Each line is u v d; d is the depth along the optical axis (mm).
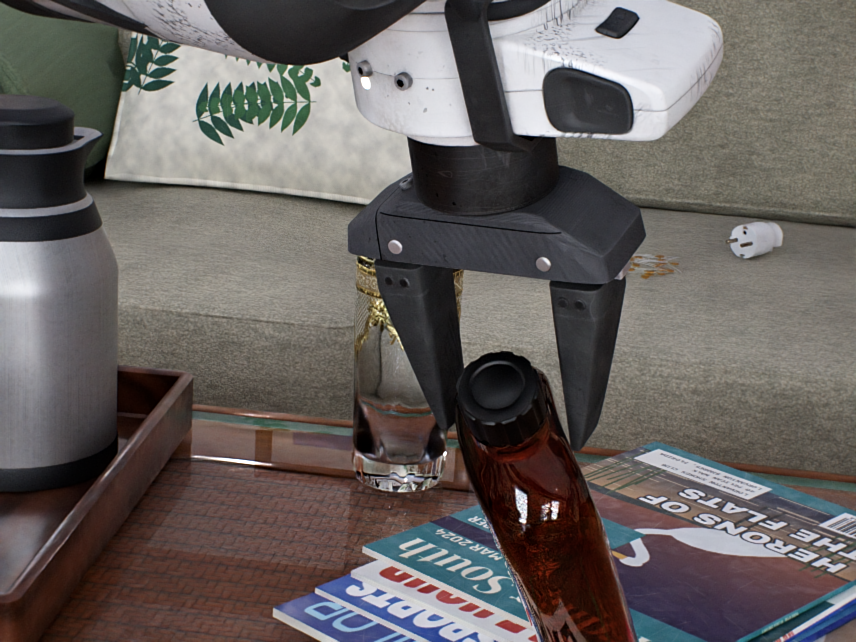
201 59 2041
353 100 2021
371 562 1058
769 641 918
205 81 2041
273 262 1829
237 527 1096
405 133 624
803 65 2127
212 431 1245
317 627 916
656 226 2079
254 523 1103
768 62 2133
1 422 1074
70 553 960
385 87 619
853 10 2123
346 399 1709
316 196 2086
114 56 2231
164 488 1148
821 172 2164
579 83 595
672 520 1055
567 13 610
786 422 1644
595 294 659
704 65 610
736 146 2169
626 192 2215
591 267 645
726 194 2191
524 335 1694
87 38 2164
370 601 942
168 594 1000
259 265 1814
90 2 562
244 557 1054
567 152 2205
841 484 1212
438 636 908
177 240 1879
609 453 1234
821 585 979
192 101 2047
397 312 706
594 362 678
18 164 1052
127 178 2101
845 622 967
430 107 613
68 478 1100
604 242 648
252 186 2090
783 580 983
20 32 2021
